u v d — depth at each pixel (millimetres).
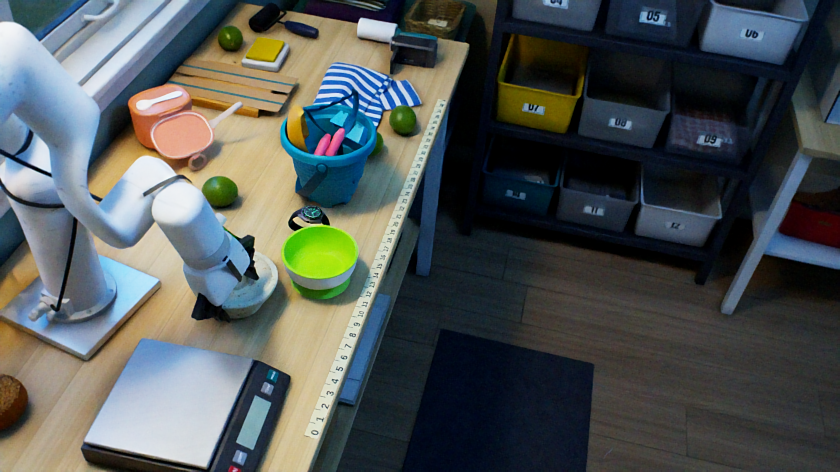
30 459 1136
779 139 2790
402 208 1603
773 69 2174
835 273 2848
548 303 2639
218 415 1155
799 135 2203
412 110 1773
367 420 2252
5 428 1170
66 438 1166
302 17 2166
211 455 1107
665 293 2713
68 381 1241
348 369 1312
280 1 2540
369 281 1444
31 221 1163
